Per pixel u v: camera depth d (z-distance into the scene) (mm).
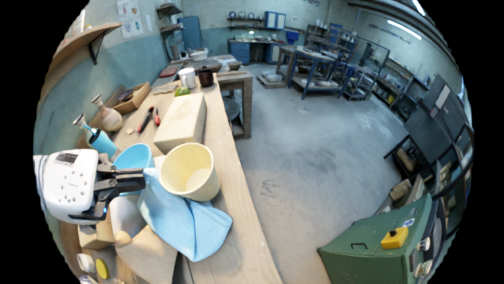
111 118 301
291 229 877
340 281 437
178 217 179
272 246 793
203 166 265
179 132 266
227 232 187
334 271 514
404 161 1082
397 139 1729
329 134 1609
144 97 498
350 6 2072
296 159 1318
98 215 58
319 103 2153
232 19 2496
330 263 566
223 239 179
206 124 381
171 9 841
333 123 1784
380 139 1654
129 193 169
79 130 192
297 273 646
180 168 224
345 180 1162
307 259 713
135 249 101
